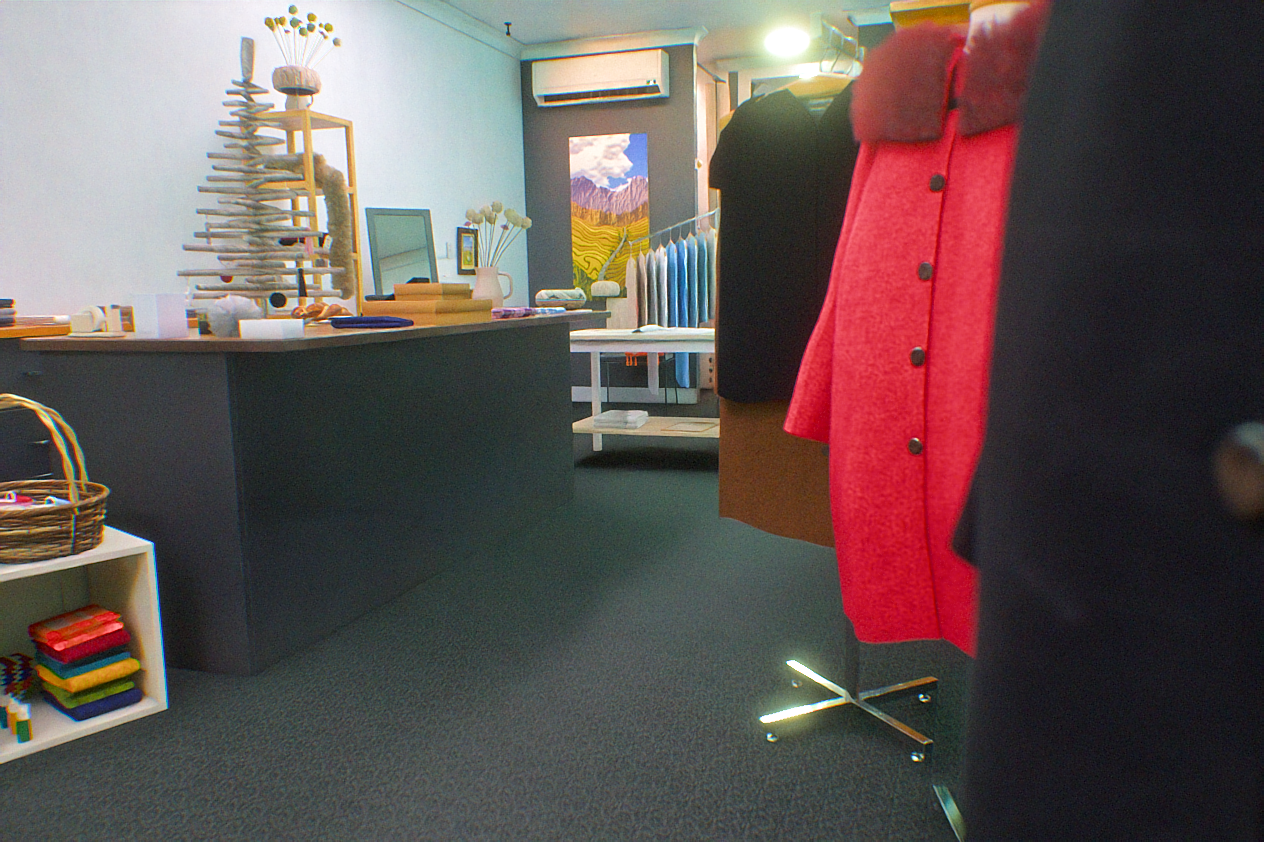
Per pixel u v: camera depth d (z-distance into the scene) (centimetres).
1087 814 37.5
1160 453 34.8
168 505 261.7
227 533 256.6
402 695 247.5
